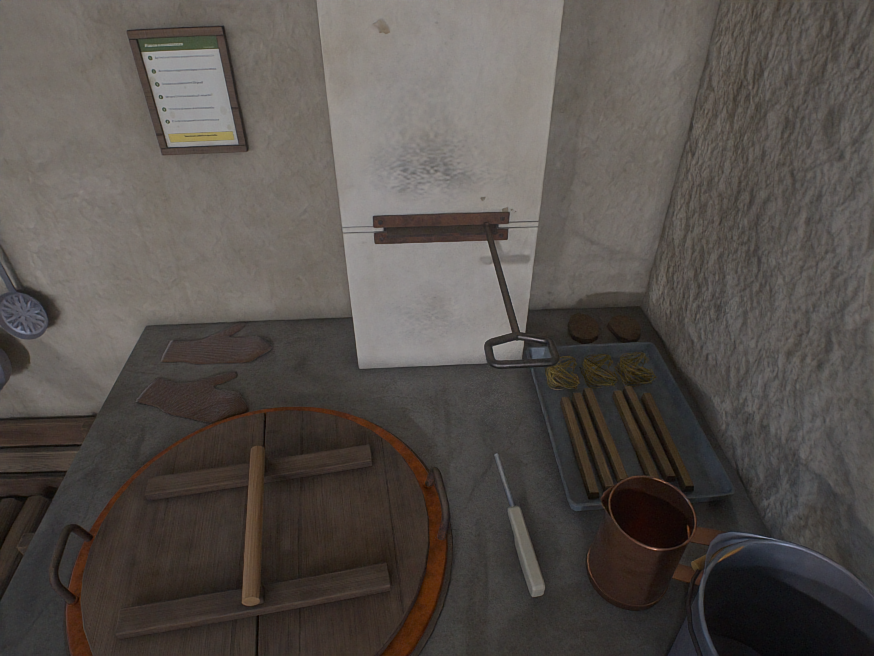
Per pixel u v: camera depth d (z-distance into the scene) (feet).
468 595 2.867
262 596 2.611
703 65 3.645
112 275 4.341
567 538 3.122
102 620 2.615
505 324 4.046
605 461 3.537
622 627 2.730
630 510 2.960
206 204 4.029
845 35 2.424
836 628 2.188
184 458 3.397
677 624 2.736
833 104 2.530
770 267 3.079
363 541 2.968
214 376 4.142
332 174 3.958
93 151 3.728
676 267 4.196
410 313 3.929
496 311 3.967
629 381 4.111
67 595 2.703
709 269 3.728
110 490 3.359
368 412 3.882
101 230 4.095
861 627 2.075
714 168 3.598
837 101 2.504
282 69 3.502
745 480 3.391
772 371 3.098
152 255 4.256
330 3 2.710
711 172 3.637
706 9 3.430
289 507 3.131
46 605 2.790
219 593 2.676
